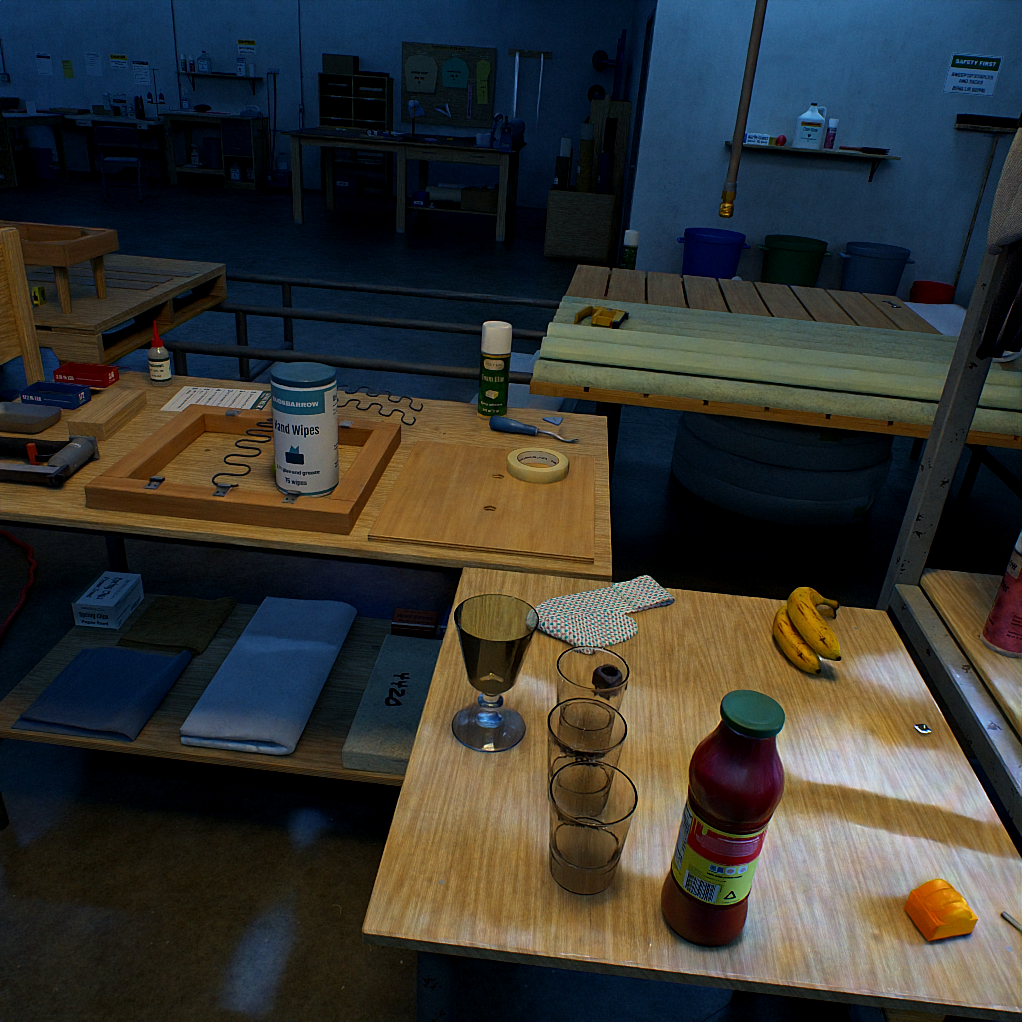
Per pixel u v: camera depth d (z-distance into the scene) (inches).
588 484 62.13
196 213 363.67
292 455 56.43
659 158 249.31
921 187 246.44
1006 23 226.67
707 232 256.21
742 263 260.33
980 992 28.40
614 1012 59.59
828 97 238.37
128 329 116.55
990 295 45.98
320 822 72.99
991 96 234.51
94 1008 57.17
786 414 83.26
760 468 128.78
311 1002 58.70
